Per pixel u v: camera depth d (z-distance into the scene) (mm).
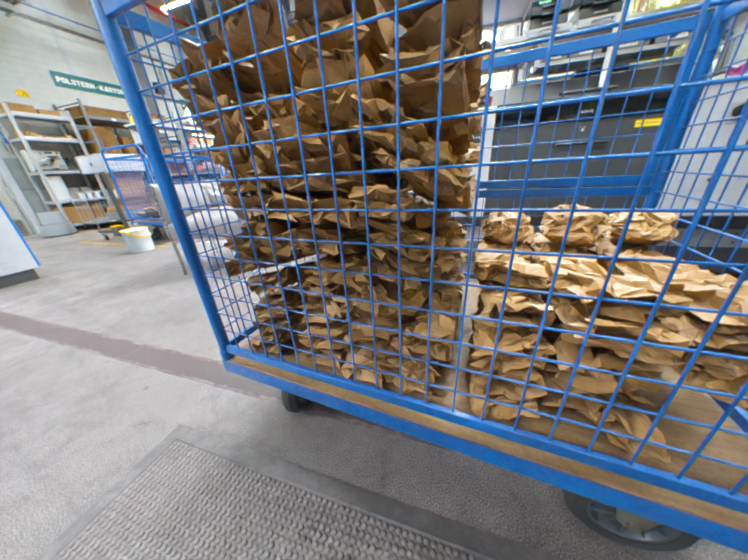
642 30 627
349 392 577
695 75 621
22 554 566
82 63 4936
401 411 524
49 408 939
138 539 571
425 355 538
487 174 1577
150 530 582
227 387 980
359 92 315
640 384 368
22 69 4281
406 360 560
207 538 565
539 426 477
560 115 1359
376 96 395
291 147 454
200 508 615
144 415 885
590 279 390
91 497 661
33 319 1595
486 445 452
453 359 653
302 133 432
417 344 516
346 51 358
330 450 735
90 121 4869
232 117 455
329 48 387
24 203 4406
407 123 311
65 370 1130
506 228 634
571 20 1753
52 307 1742
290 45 328
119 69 439
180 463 719
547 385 433
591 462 388
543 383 415
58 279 2274
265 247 554
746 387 280
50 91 4587
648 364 387
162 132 6329
